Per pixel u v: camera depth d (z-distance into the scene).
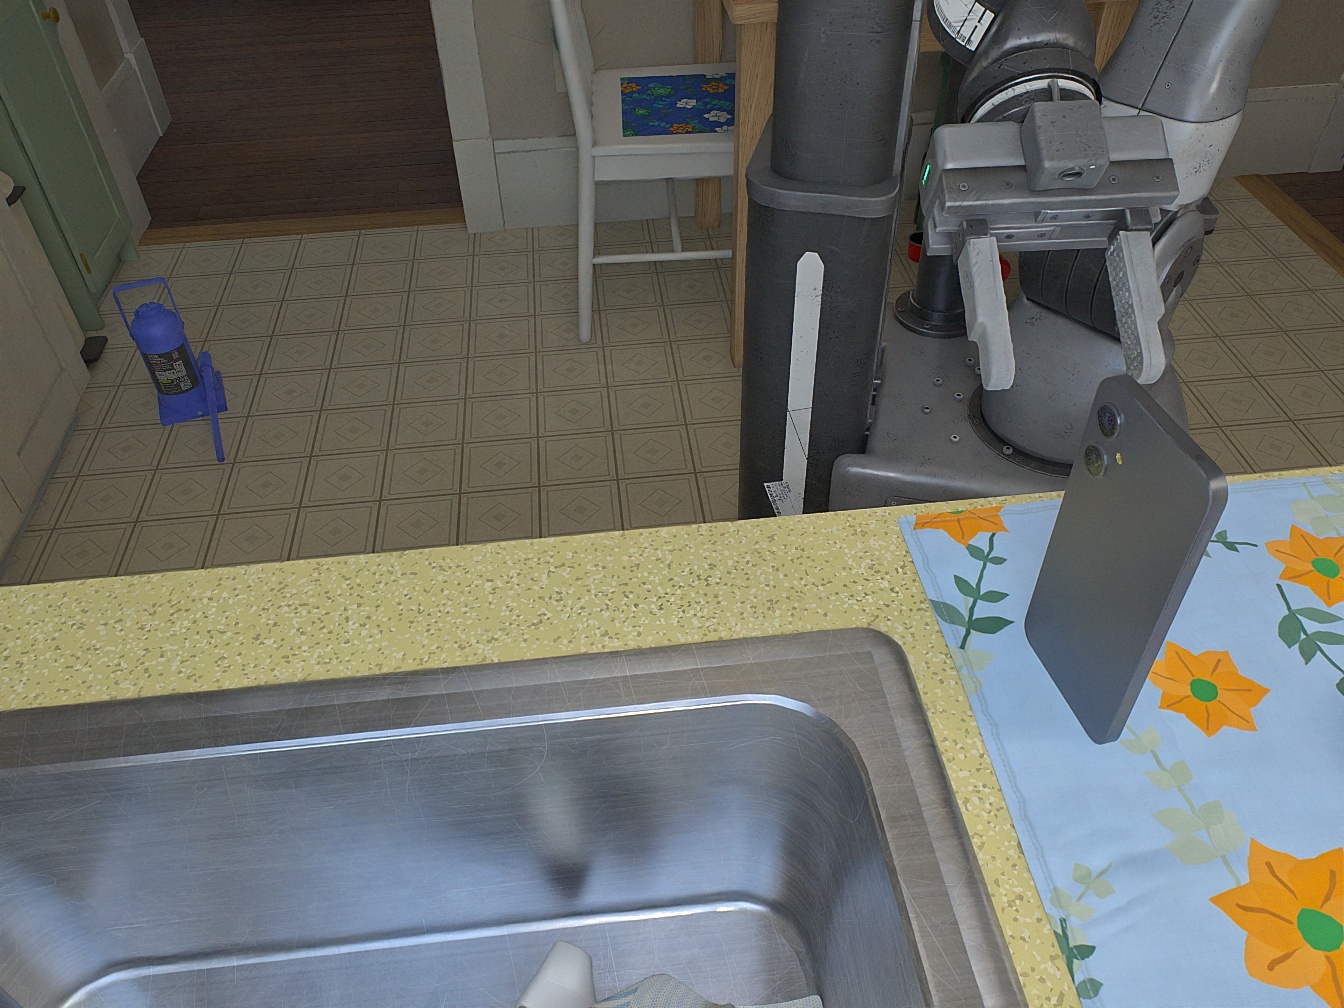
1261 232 2.655
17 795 0.511
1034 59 0.512
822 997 0.588
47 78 2.262
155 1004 0.600
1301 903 0.441
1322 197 2.782
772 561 0.594
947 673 0.534
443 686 0.531
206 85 3.529
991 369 0.491
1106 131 0.510
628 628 0.561
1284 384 2.194
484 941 0.622
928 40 1.866
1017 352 0.895
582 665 0.538
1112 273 0.518
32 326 1.940
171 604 0.581
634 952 0.615
